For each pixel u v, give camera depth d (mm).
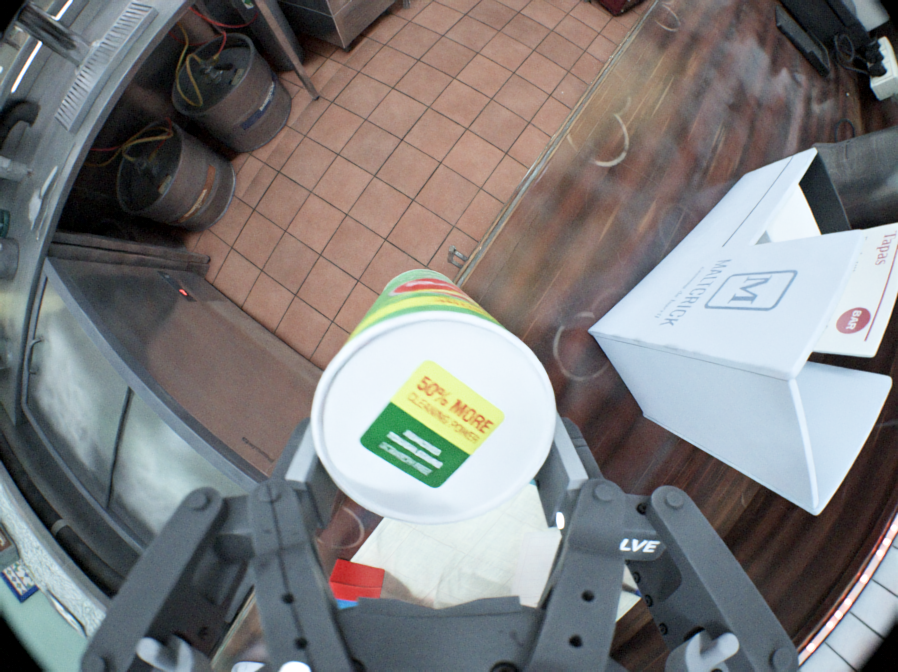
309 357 1361
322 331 1356
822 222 243
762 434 139
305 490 77
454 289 148
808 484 110
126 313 637
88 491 530
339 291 1348
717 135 315
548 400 88
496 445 92
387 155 1318
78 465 525
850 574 139
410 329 82
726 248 227
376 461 89
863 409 118
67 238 551
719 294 189
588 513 67
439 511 95
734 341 144
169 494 555
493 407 88
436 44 1285
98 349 506
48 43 262
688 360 179
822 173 209
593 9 1288
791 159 231
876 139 181
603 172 314
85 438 522
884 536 128
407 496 92
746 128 316
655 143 314
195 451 551
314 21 1048
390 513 92
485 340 84
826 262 115
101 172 862
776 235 217
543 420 92
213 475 556
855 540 162
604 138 312
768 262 164
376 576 317
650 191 317
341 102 1292
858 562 138
